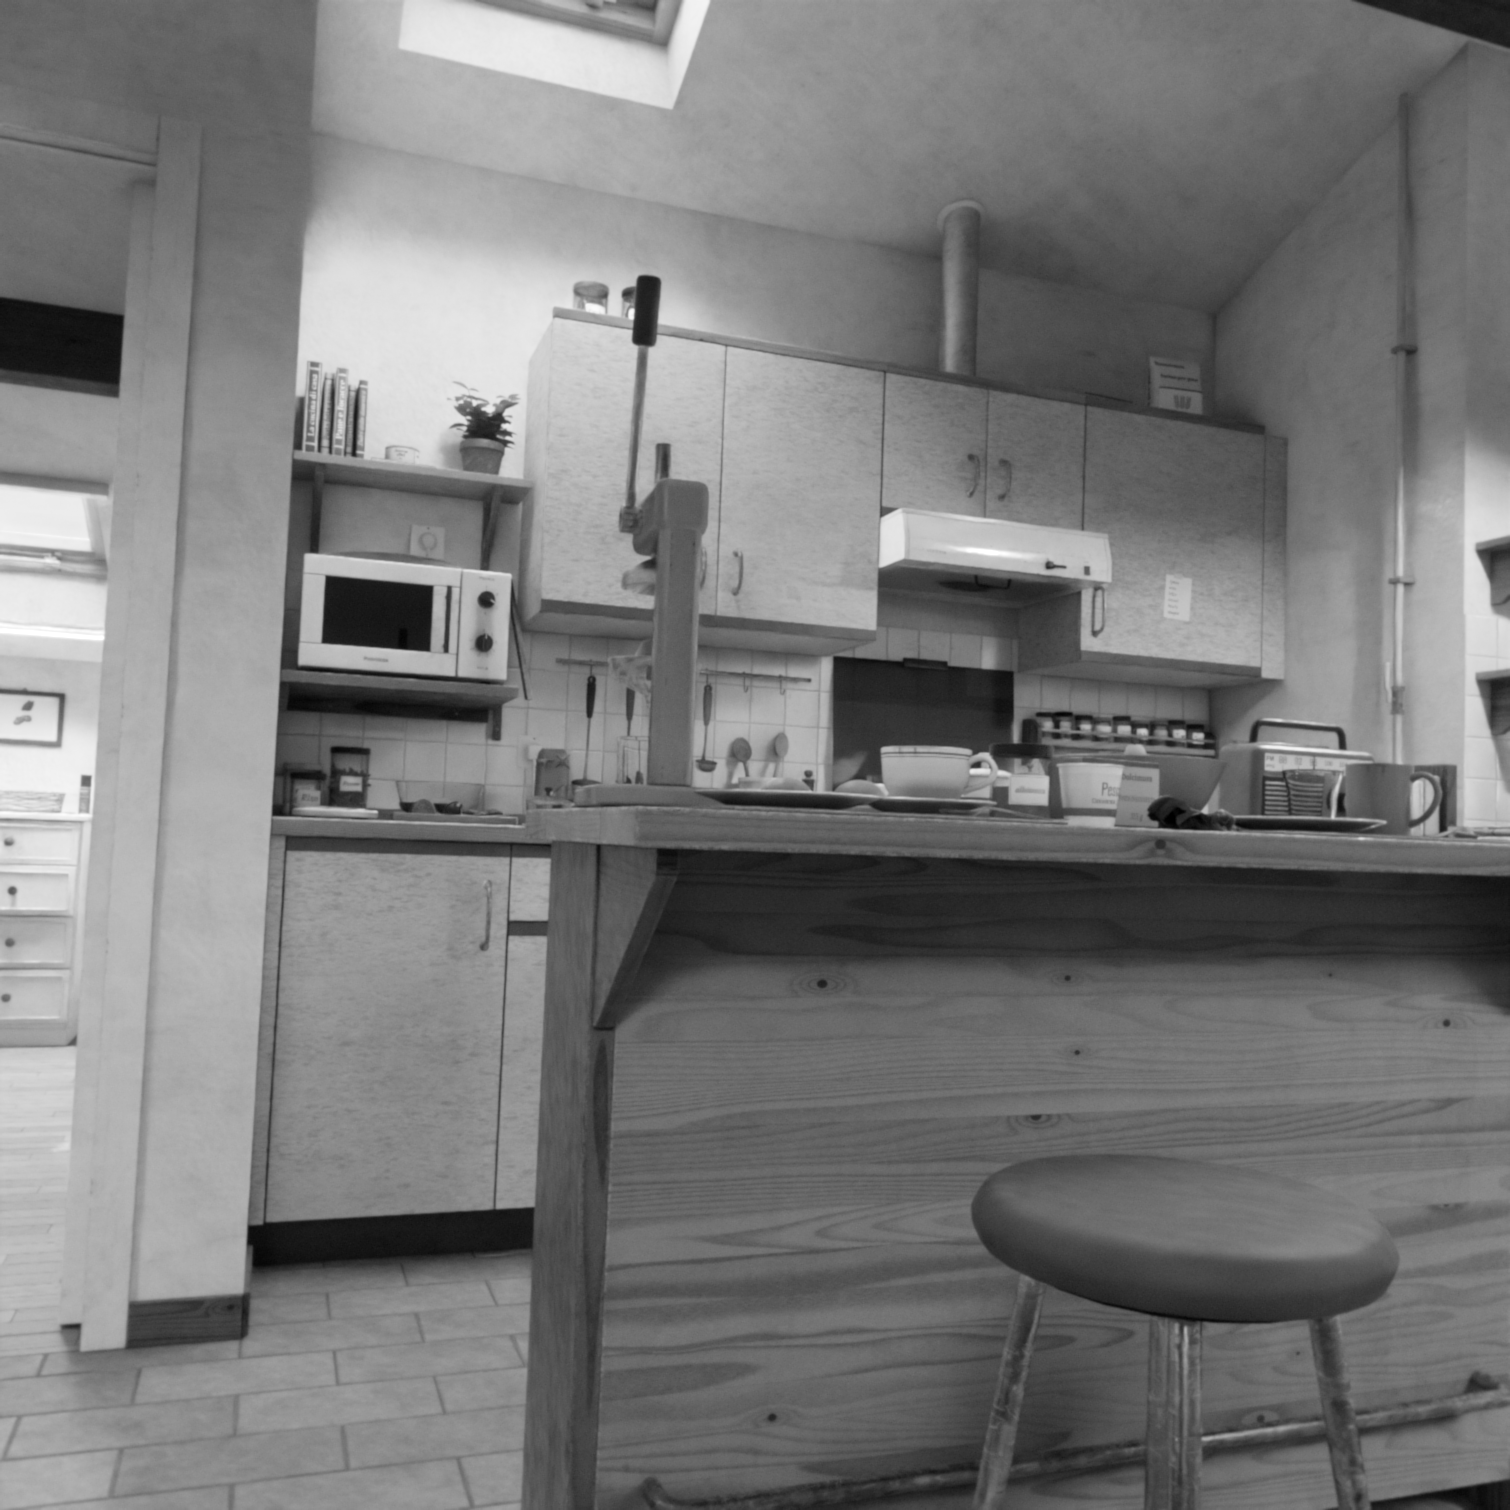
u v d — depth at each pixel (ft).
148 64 7.807
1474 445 10.924
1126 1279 2.923
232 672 7.824
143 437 7.682
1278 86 11.356
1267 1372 5.653
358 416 10.507
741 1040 4.931
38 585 17.666
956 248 12.235
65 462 14.553
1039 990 5.360
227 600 7.831
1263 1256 2.911
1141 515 12.236
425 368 11.189
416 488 10.950
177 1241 7.601
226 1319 7.634
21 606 17.484
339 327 10.968
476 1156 9.204
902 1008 5.155
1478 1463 6.016
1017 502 11.803
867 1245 5.066
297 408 10.832
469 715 11.121
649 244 11.894
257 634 7.879
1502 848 4.993
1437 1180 6.004
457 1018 9.199
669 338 10.781
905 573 11.537
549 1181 5.205
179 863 7.686
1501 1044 6.163
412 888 9.134
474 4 10.765
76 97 7.670
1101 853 4.406
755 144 11.443
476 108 10.874
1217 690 13.604
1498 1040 6.158
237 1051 7.748
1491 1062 6.139
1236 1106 5.656
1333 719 12.088
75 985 17.170
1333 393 12.309
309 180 10.937
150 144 7.759
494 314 11.402
